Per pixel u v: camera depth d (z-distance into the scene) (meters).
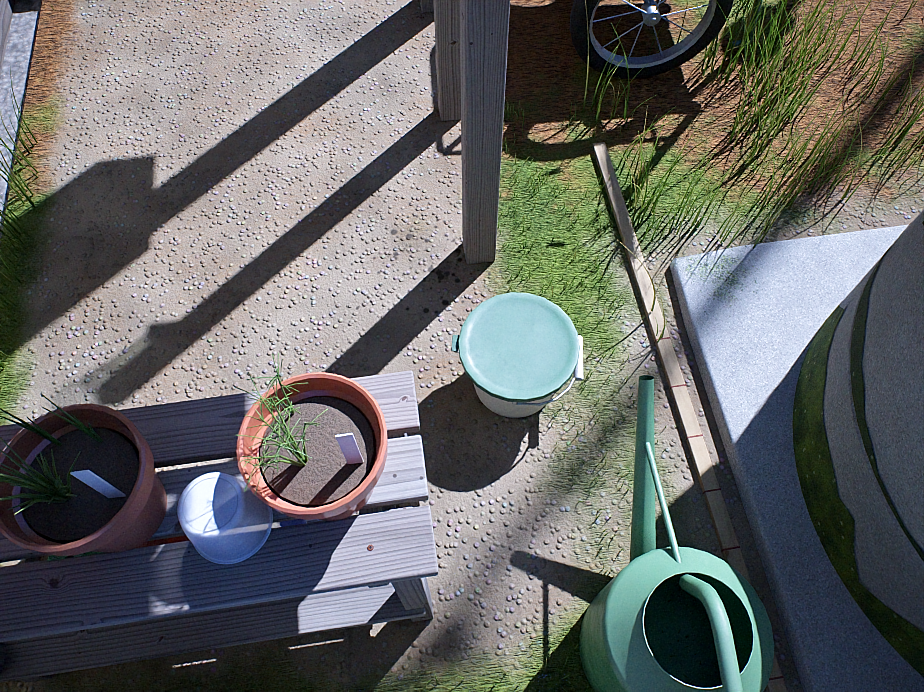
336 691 1.137
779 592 1.180
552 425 1.338
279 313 1.447
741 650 1.066
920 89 1.585
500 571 1.219
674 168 1.614
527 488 1.284
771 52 1.779
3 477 0.651
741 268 1.454
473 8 0.963
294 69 1.757
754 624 0.932
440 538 1.244
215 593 0.782
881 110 1.691
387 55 1.778
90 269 1.496
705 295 1.426
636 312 1.446
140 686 1.141
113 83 1.737
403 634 1.175
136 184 1.597
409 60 1.770
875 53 1.675
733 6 1.855
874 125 1.670
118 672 1.150
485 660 1.157
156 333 1.427
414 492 0.832
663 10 1.849
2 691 1.138
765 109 1.674
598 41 1.798
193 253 1.513
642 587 0.956
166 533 0.812
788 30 1.698
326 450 0.742
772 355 1.363
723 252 1.473
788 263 1.459
